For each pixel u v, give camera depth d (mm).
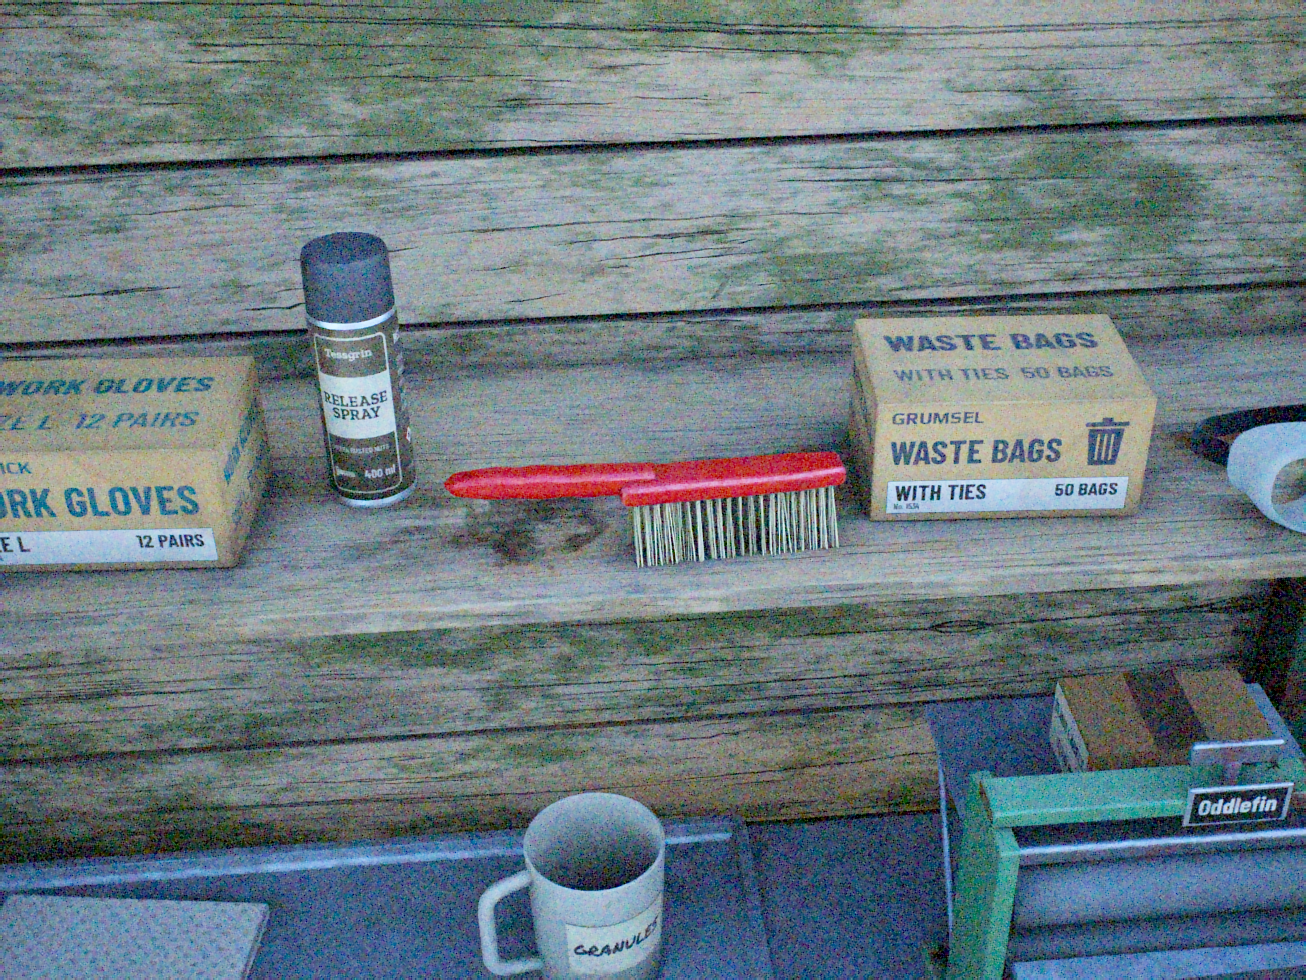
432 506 1199
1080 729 1324
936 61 1279
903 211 1347
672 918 1465
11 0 1195
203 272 1324
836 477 1126
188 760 1600
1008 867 1136
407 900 1488
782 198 1332
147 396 1144
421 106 1264
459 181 1300
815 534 1139
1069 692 1363
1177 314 1423
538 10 1232
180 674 1543
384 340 1137
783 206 1335
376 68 1245
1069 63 1290
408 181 1297
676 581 1111
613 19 1240
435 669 1565
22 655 1515
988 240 1368
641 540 1156
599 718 1616
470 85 1258
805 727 1645
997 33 1271
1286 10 1281
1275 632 1600
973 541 1149
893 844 1542
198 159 1272
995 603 1579
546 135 1285
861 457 1205
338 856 1526
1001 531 1159
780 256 1360
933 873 1509
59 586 1116
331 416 1162
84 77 1230
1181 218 1372
